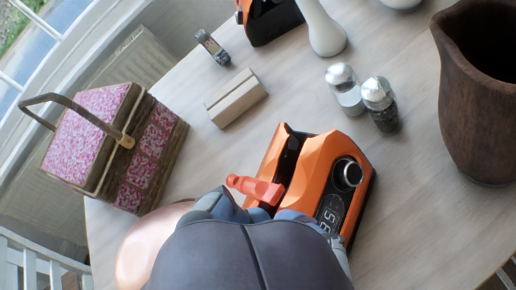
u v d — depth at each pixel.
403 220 0.329
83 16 1.051
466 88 0.194
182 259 0.096
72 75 1.085
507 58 0.240
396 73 0.417
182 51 1.299
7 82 1.052
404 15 0.454
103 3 1.053
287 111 0.490
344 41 0.477
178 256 0.098
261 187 0.311
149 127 0.524
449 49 0.195
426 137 0.356
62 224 1.477
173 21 1.193
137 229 0.423
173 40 1.249
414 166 0.349
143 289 0.111
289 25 0.564
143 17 1.129
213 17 1.195
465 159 0.252
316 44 0.482
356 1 0.524
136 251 0.398
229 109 0.521
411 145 0.362
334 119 0.439
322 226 0.318
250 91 0.510
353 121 0.421
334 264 0.103
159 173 0.546
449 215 0.302
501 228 0.261
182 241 0.103
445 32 0.217
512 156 0.210
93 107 0.531
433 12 0.426
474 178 0.276
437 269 0.284
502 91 0.165
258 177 0.352
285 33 0.579
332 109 0.448
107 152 0.463
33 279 0.825
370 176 0.358
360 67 0.455
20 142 1.158
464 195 0.301
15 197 1.237
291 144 0.363
